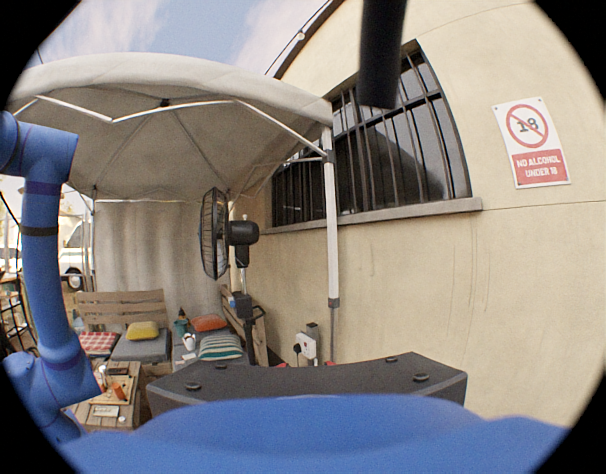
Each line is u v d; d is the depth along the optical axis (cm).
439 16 33.9
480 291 44.0
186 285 214.3
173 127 142.8
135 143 133.6
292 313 133.3
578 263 15.7
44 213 14.7
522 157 30.0
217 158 182.0
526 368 24.2
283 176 149.3
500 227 39.2
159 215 197.1
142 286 178.9
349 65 82.3
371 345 78.7
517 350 29.2
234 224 89.6
